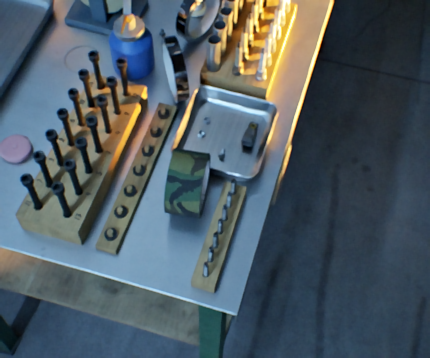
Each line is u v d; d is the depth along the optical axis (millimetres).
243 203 1035
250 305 1835
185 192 944
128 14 1085
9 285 1412
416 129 2166
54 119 1114
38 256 982
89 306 1389
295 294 1855
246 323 1808
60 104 1131
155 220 1016
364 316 1827
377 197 2027
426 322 1823
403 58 2327
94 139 996
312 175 2065
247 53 1142
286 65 1188
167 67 1146
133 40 1096
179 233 1005
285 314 1824
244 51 1134
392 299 1855
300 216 1987
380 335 1800
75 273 1428
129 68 1136
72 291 1406
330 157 2102
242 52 1134
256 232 1008
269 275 1883
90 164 992
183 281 963
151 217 1018
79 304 1391
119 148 1043
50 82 1156
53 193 905
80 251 986
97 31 1218
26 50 1168
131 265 976
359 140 2139
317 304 1841
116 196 1037
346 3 2466
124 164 1069
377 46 2356
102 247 977
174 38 1075
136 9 1234
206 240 975
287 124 1118
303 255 1919
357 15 2434
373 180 2059
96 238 998
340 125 2170
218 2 1193
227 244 972
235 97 1119
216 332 1126
